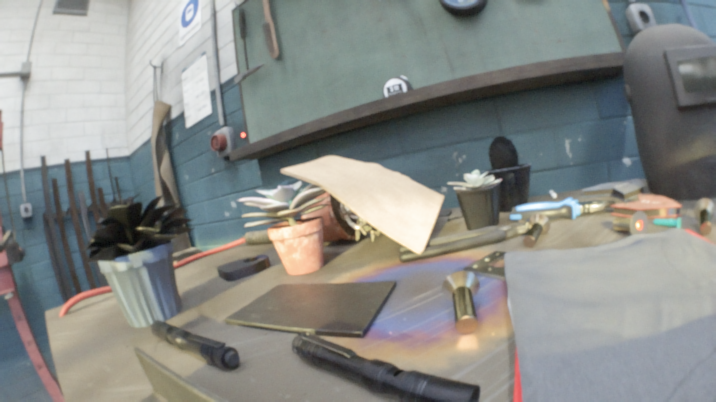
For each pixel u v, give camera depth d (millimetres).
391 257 394
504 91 574
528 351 118
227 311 295
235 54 933
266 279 400
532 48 520
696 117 177
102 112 1404
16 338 694
